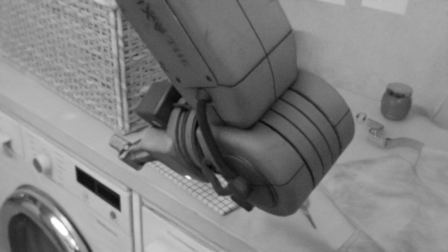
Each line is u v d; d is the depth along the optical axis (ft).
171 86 1.185
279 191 0.892
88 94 3.050
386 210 2.321
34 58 3.451
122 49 2.616
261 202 0.967
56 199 3.506
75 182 3.180
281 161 0.867
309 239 2.182
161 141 1.197
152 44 0.890
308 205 2.409
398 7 3.430
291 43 0.880
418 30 3.395
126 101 2.804
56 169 3.307
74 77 3.110
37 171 3.347
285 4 4.047
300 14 3.983
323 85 0.947
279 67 0.874
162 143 1.187
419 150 2.952
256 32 0.818
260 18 0.821
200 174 1.220
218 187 1.006
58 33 3.031
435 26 3.310
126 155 1.419
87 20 2.717
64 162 3.190
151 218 2.699
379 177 2.617
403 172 2.631
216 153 0.923
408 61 3.515
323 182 2.554
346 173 2.629
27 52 3.504
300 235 2.203
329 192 2.480
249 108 0.853
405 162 2.717
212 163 1.084
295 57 0.911
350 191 2.481
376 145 3.003
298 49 4.110
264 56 0.835
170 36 0.820
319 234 2.217
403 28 3.460
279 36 0.852
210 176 1.063
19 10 3.318
